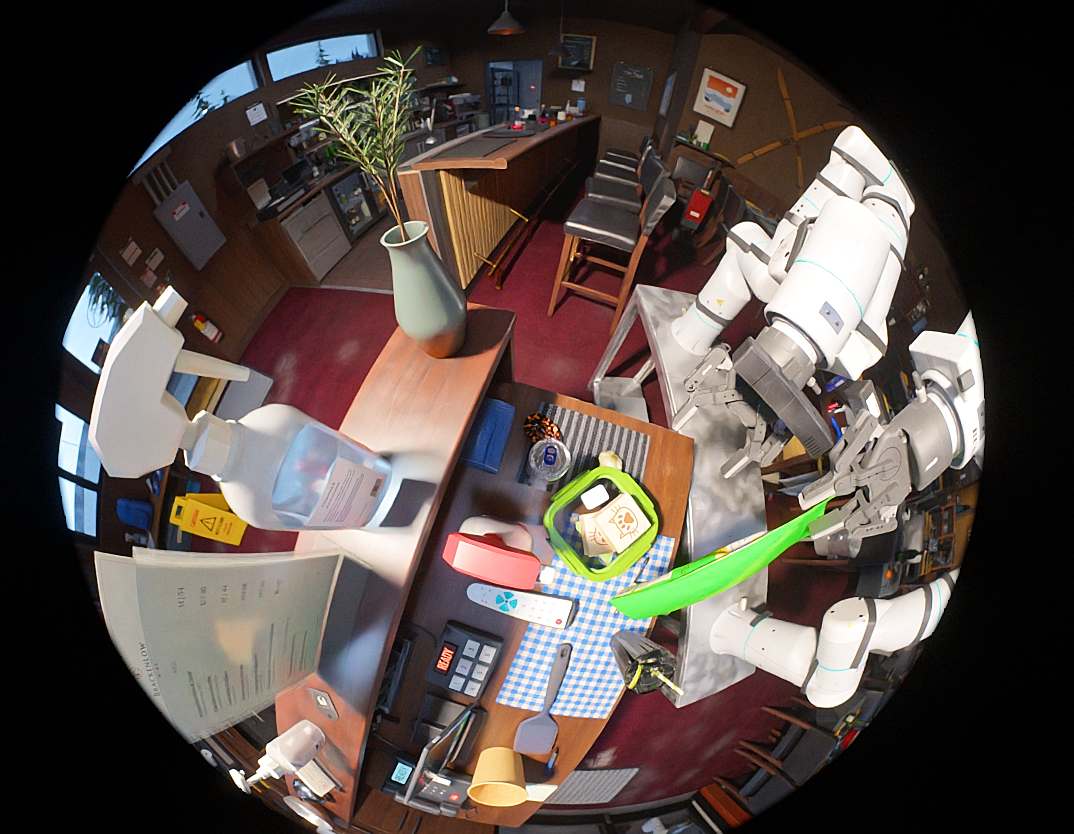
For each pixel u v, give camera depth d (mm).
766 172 1300
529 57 1390
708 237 2121
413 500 277
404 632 362
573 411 538
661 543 445
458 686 317
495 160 793
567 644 370
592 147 2914
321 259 1879
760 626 319
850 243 74
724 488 566
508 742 282
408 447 298
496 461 478
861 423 97
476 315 368
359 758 122
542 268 1989
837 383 651
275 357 1701
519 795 153
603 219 1109
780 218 1638
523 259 2033
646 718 834
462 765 242
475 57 1413
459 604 407
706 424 629
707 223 2448
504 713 317
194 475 1279
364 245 2219
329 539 254
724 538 520
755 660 267
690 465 501
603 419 536
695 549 515
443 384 327
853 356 111
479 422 501
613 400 1291
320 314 1850
